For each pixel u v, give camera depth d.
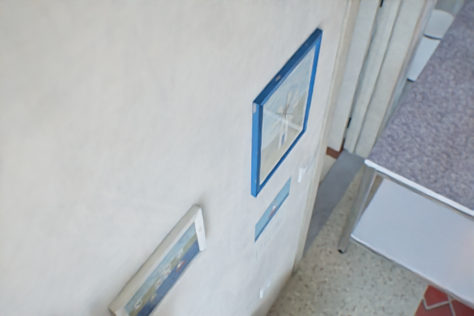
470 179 1.838
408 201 2.507
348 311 2.411
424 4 2.043
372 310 2.412
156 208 0.769
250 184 1.144
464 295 2.210
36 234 0.538
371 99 2.583
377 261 2.565
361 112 2.679
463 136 1.960
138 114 0.601
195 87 0.694
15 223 0.500
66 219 0.573
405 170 1.868
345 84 2.545
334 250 2.607
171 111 0.667
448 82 2.140
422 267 2.293
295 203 1.716
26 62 0.416
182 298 1.103
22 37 0.401
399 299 2.442
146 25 0.533
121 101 0.558
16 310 0.572
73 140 0.517
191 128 0.743
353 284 2.493
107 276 0.733
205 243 1.010
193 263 1.004
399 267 2.350
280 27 0.858
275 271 2.026
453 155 1.905
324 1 0.992
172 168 0.751
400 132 1.979
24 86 0.426
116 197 0.648
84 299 0.704
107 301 0.773
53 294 0.626
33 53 0.418
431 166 1.877
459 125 1.995
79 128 0.517
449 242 2.366
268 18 0.797
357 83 2.514
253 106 0.913
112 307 0.781
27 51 0.412
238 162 1.000
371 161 1.896
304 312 2.413
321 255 2.591
